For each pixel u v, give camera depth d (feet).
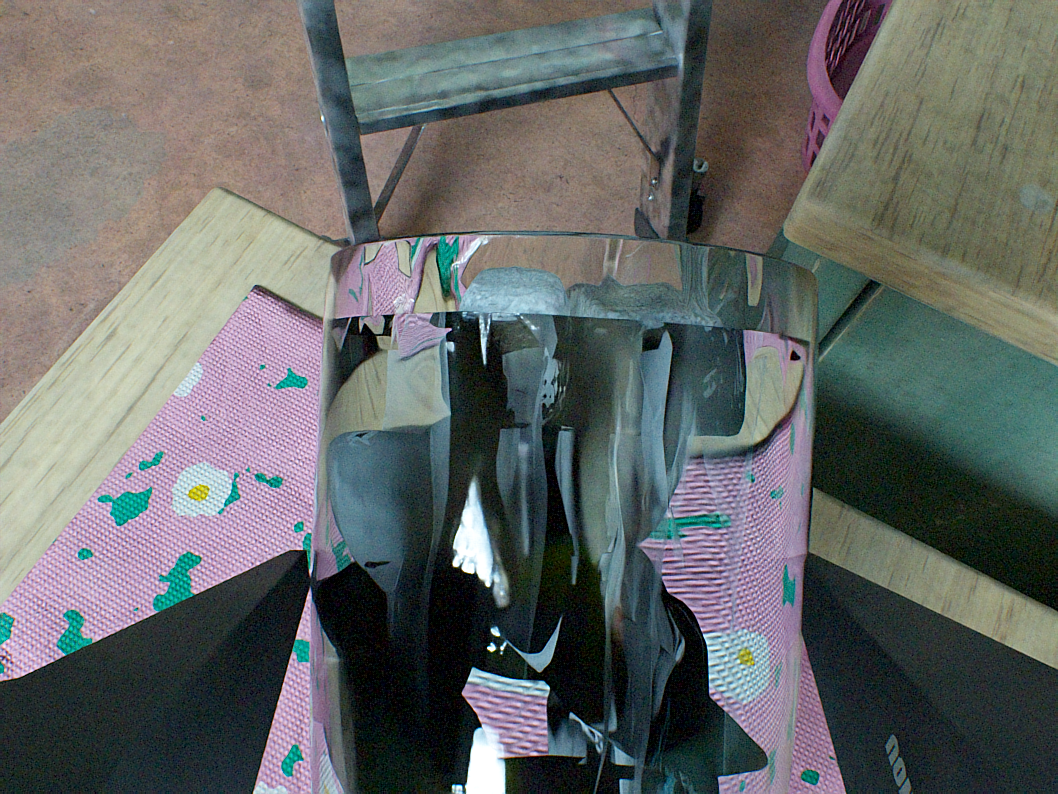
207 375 0.821
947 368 0.907
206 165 3.914
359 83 2.947
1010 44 0.876
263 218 0.905
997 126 0.826
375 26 4.361
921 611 0.333
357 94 2.926
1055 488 0.984
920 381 0.946
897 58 0.854
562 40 3.113
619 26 3.168
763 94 4.387
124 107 4.013
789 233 0.812
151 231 3.740
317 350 0.842
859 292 0.897
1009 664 0.286
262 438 0.799
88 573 0.734
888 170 0.791
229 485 0.777
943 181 0.791
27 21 4.182
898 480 1.131
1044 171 0.806
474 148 4.086
